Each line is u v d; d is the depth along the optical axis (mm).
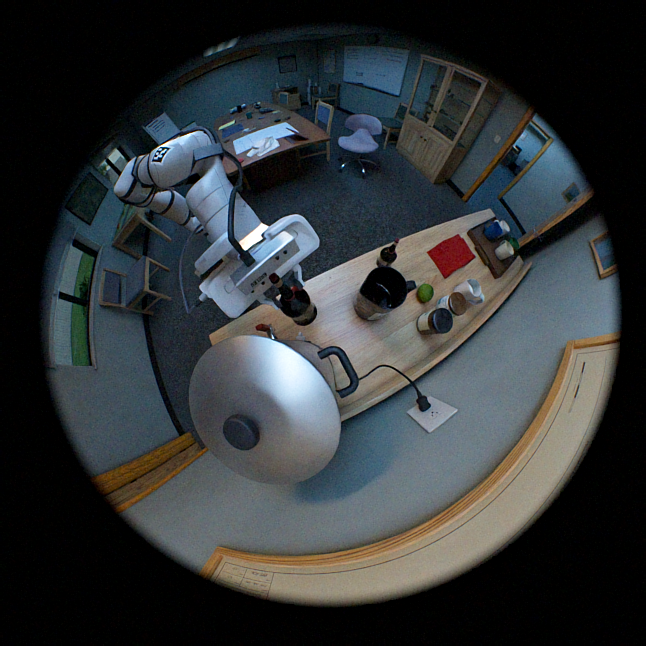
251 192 1737
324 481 256
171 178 111
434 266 639
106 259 798
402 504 133
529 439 77
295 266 283
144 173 103
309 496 218
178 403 1310
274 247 188
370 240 1599
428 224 1651
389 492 169
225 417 159
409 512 113
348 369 251
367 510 147
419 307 610
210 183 143
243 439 133
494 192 1891
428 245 656
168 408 1228
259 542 94
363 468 257
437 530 58
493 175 2045
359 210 1665
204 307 1489
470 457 144
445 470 153
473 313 606
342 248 1582
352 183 1744
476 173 1256
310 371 182
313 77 1530
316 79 1619
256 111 1237
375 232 1616
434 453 203
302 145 966
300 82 1629
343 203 1682
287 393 170
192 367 1386
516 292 546
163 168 90
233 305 245
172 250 1622
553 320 198
